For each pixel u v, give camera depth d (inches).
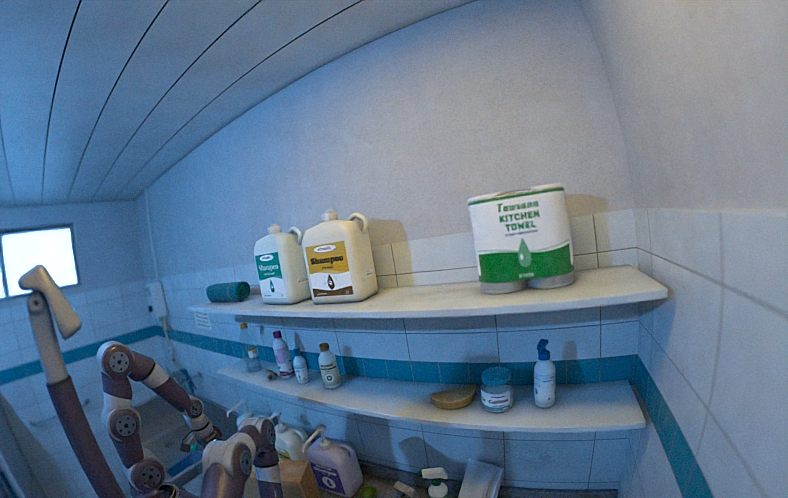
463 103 31.57
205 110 42.41
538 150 28.77
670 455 14.76
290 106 42.80
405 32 33.29
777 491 4.19
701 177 12.15
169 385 25.18
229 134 50.50
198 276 60.48
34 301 11.52
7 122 20.25
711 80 8.98
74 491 42.28
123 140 41.23
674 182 15.73
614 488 26.89
